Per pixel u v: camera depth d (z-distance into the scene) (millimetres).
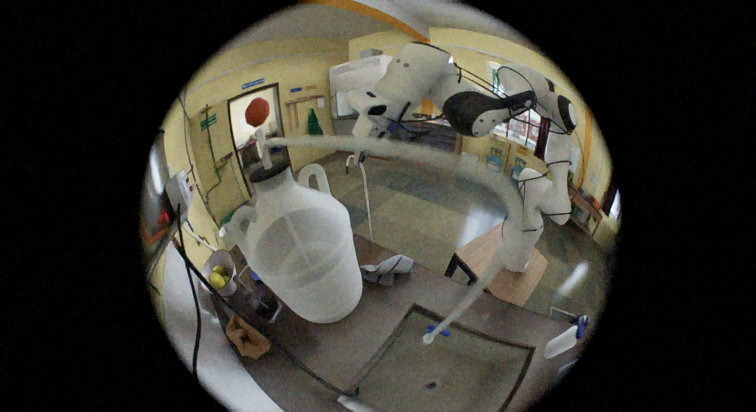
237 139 3769
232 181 2202
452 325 385
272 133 4458
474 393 301
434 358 478
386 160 3422
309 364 291
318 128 3266
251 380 185
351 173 3023
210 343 160
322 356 314
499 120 201
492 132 2382
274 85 1896
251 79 1384
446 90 203
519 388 131
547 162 305
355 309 421
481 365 403
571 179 1471
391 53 2263
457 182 2716
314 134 3343
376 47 2243
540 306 978
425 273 498
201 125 1055
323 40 1801
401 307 422
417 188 2557
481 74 1708
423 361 475
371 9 524
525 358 229
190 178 819
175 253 223
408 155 281
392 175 2897
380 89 225
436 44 1631
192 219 610
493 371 351
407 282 479
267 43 910
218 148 1653
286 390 209
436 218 2035
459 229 1881
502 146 2468
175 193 105
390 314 408
